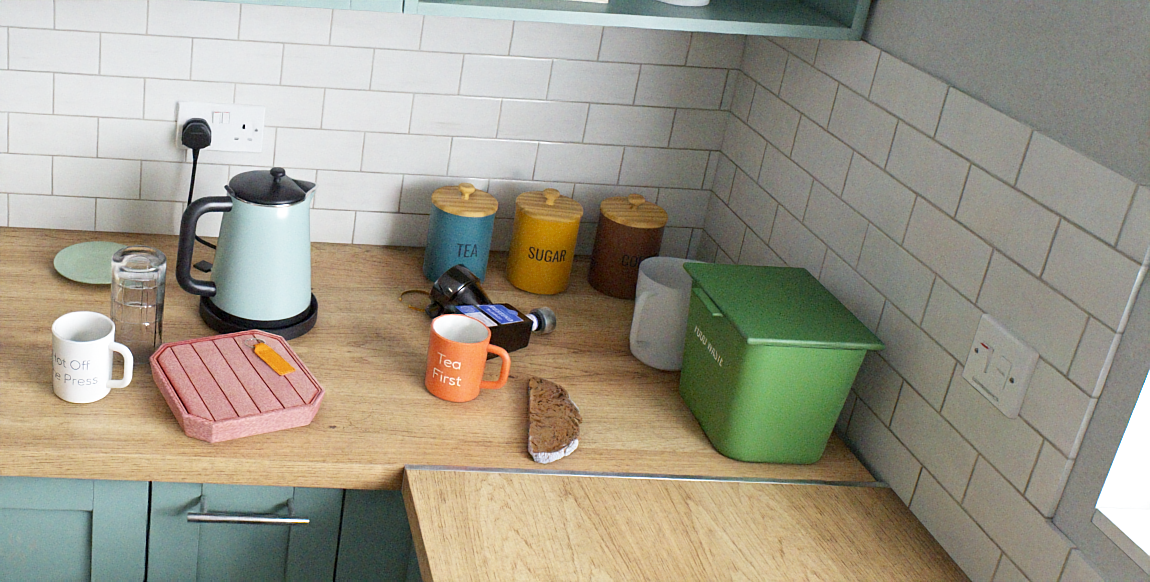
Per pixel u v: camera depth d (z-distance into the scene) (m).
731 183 1.916
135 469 1.405
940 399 1.361
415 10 1.524
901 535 1.358
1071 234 1.175
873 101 1.530
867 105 1.543
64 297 1.753
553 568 1.263
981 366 1.278
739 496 1.407
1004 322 1.263
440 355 1.542
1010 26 1.292
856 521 1.377
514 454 1.456
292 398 1.482
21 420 1.450
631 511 1.365
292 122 1.920
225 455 1.412
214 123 1.906
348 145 1.937
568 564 1.270
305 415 1.471
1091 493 1.140
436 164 1.955
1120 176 1.117
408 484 1.388
